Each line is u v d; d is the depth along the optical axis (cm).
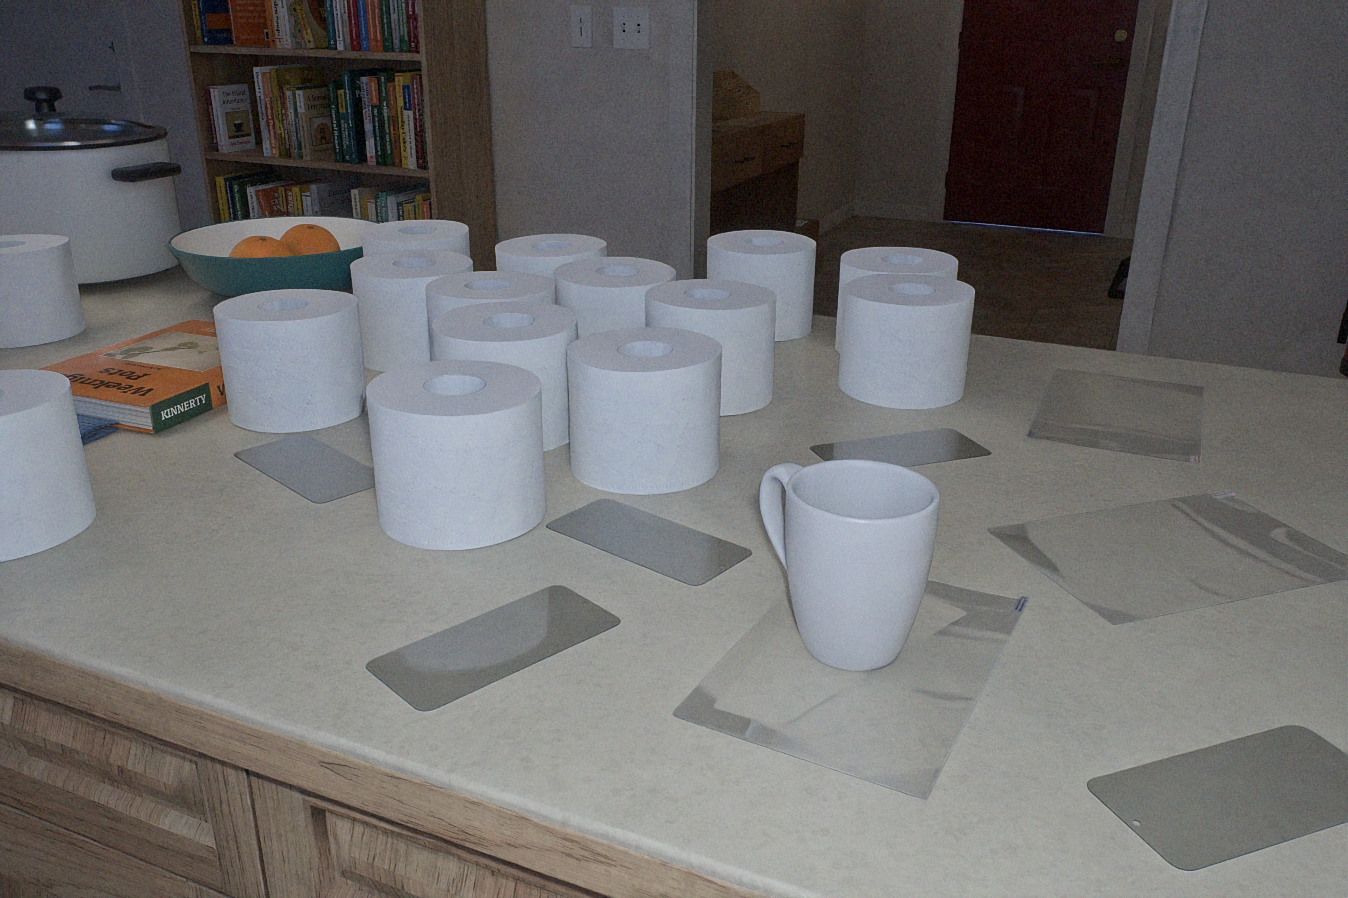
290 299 101.2
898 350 102.7
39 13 420.7
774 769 56.0
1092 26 606.4
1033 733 58.9
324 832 67.0
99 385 100.4
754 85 512.8
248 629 67.8
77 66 421.8
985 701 61.5
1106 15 602.0
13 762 78.3
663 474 85.8
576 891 58.7
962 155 656.8
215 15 347.7
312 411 97.6
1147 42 597.1
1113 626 69.0
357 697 61.4
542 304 99.6
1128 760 56.9
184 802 71.5
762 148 429.9
